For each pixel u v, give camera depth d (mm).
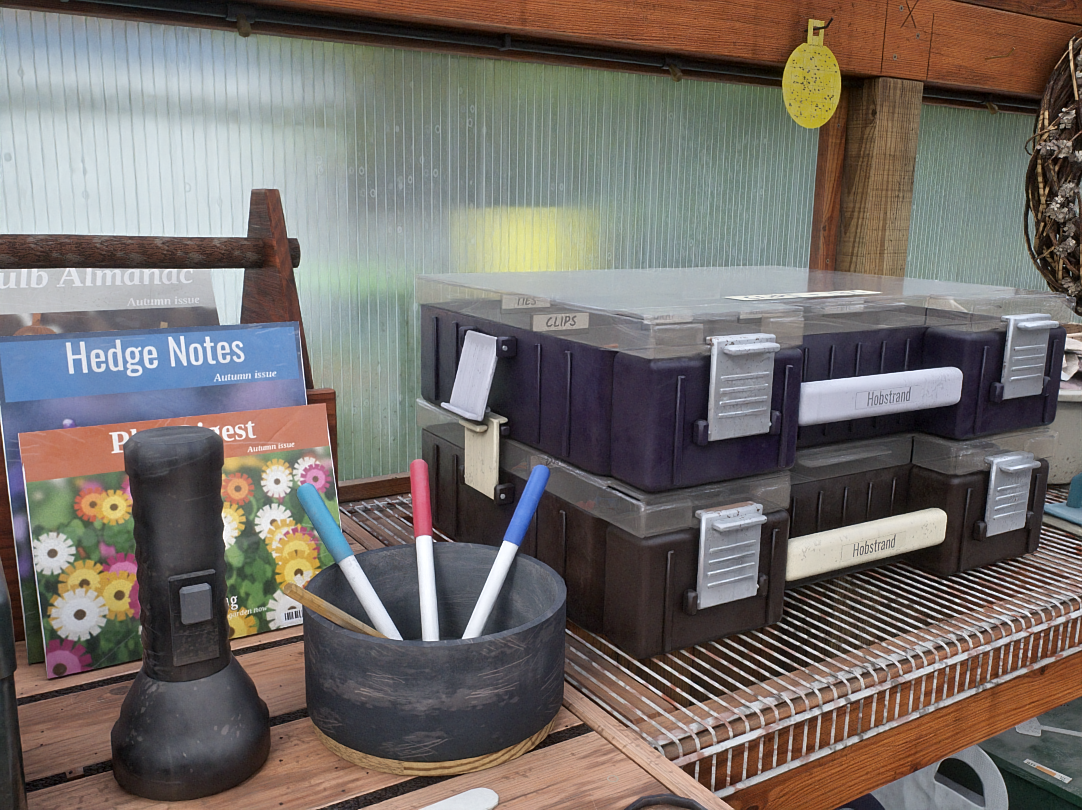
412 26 962
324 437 692
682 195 1205
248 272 799
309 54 931
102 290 801
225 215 918
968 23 1325
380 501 1028
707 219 1234
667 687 1387
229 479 654
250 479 661
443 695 486
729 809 476
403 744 491
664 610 629
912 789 1217
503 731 503
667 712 599
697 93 1188
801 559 690
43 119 824
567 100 1092
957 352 752
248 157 919
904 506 808
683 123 1185
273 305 750
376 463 1052
